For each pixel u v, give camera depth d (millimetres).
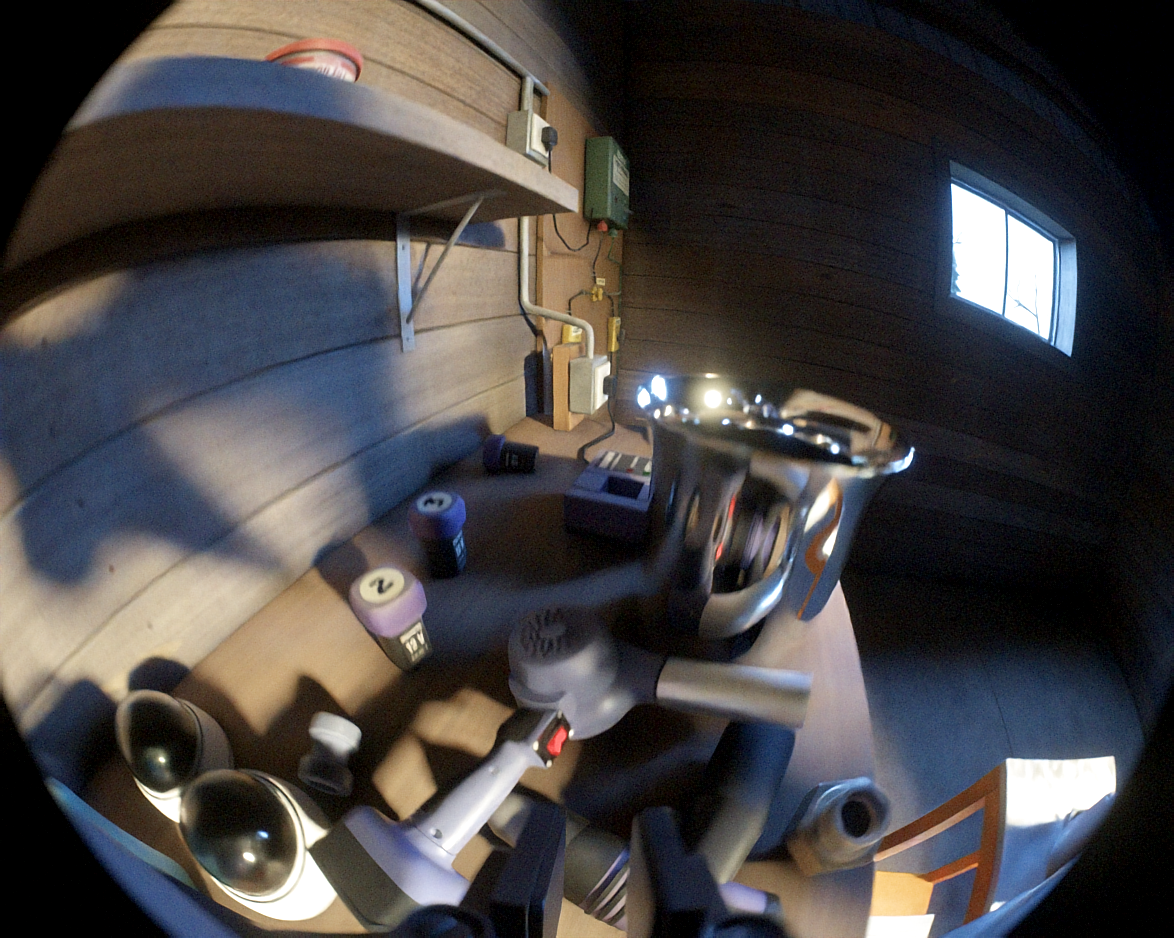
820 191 1038
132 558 161
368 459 468
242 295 244
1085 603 858
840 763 192
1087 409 719
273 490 329
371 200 319
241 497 289
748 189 1143
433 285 517
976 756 578
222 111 63
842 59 658
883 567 1574
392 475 519
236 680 221
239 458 282
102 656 104
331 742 179
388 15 195
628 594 384
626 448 736
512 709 260
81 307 77
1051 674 655
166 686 173
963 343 1032
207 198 146
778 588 207
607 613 360
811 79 784
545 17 468
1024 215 644
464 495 560
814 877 115
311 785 154
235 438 275
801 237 1157
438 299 536
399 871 87
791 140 975
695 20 780
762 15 659
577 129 774
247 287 246
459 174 290
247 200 193
